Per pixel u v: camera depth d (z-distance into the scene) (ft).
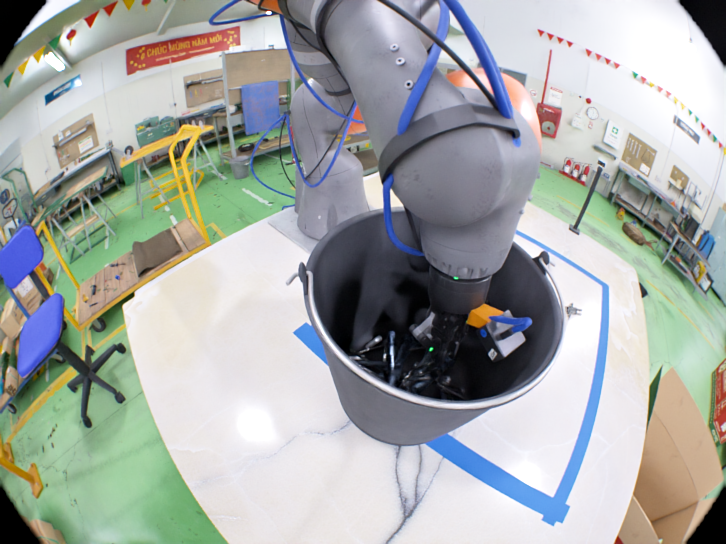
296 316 1.811
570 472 0.926
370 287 1.458
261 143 11.870
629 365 1.409
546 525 0.714
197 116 12.101
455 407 0.532
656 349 3.963
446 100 0.432
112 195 10.037
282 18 0.821
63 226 7.935
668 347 3.905
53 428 1.841
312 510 0.914
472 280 0.857
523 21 10.061
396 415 0.728
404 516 0.904
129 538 1.210
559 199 10.591
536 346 0.816
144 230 7.077
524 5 8.969
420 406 0.552
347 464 1.114
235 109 9.358
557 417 1.226
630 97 7.767
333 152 2.049
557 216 9.004
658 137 7.442
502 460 1.085
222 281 2.024
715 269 5.465
